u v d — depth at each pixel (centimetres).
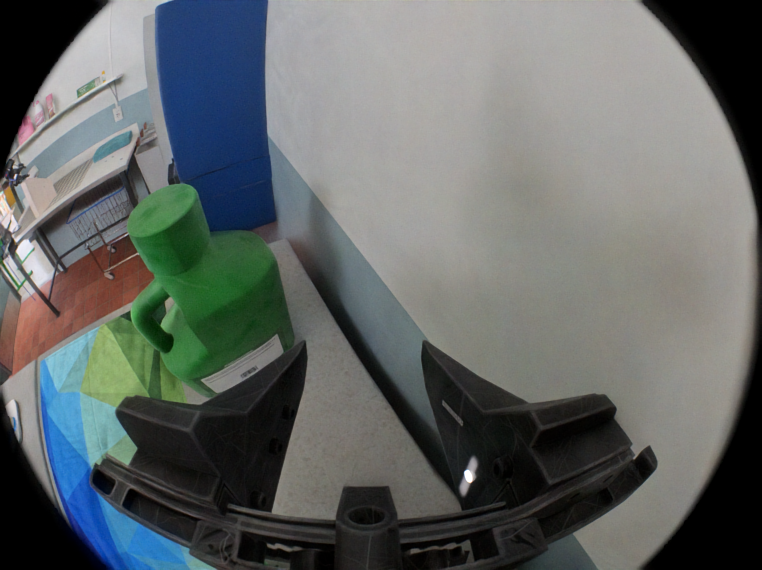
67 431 18.9
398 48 14.8
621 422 10.4
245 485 5.9
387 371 40.5
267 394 7.9
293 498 25.7
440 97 14.5
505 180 13.6
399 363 35.5
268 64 36.9
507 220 14.6
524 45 8.3
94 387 26.1
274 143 48.7
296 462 28.7
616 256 9.4
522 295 15.5
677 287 6.7
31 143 50.8
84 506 12.2
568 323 13.0
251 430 6.7
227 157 48.8
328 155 30.7
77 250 148.0
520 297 15.7
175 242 15.8
